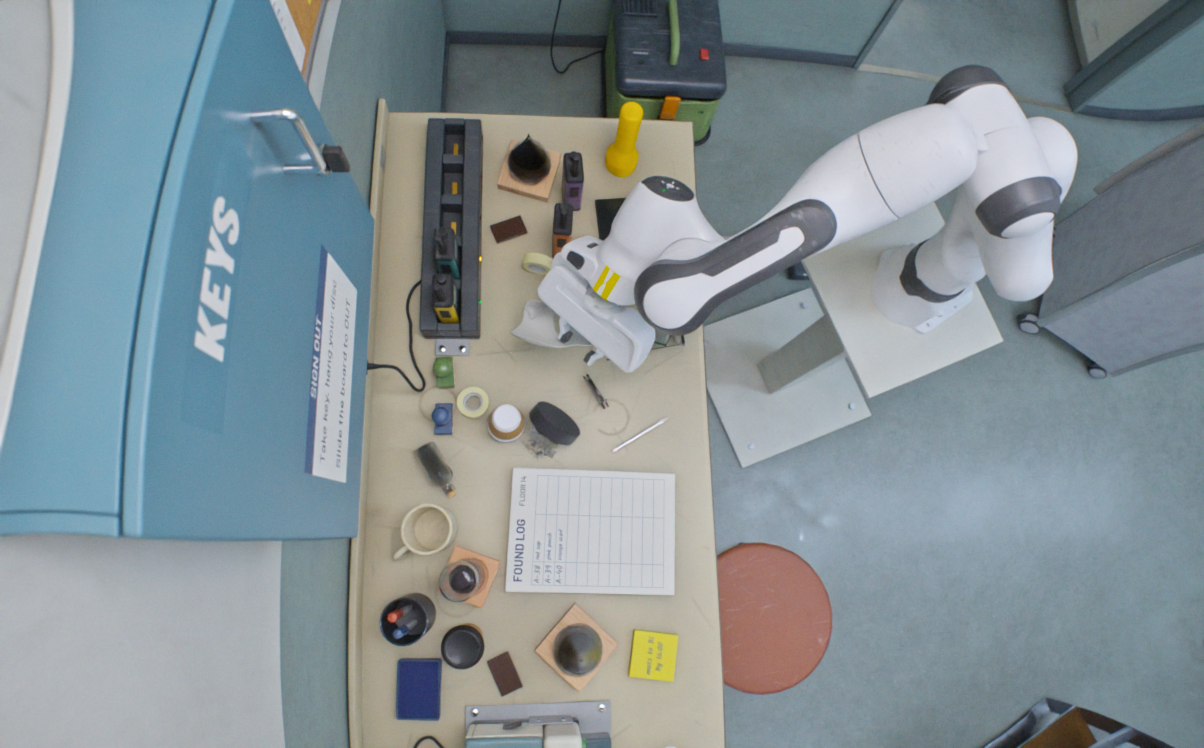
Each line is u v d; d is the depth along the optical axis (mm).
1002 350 2162
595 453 1193
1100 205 1917
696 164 2189
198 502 391
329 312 659
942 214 2246
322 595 941
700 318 814
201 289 395
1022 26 2524
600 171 1310
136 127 362
